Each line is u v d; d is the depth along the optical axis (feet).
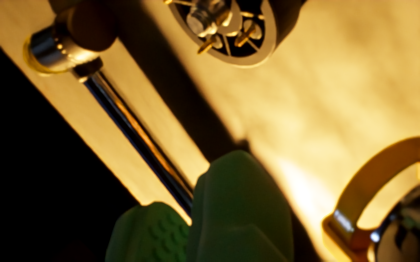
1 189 11.055
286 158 1.033
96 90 1.155
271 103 0.958
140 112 1.272
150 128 1.208
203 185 0.384
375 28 0.727
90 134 1.531
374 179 0.679
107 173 9.957
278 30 0.737
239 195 0.357
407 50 0.718
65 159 10.862
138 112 1.197
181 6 0.836
